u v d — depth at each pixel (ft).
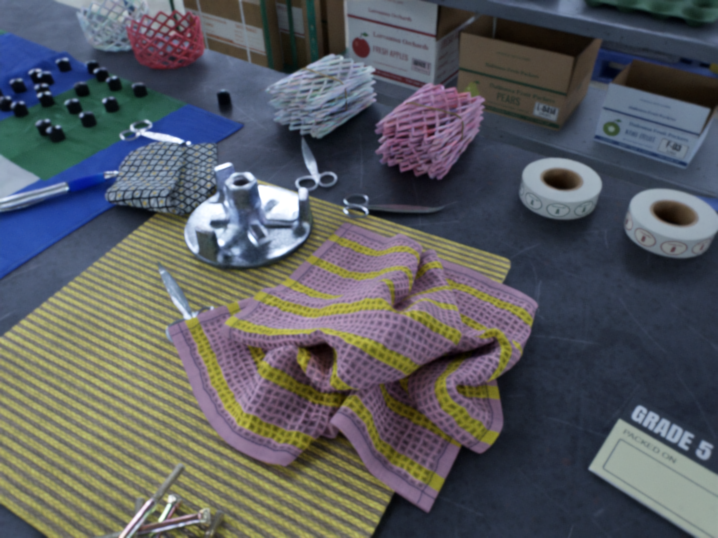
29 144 2.366
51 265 1.835
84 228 1.966
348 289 1.657
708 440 1.326
